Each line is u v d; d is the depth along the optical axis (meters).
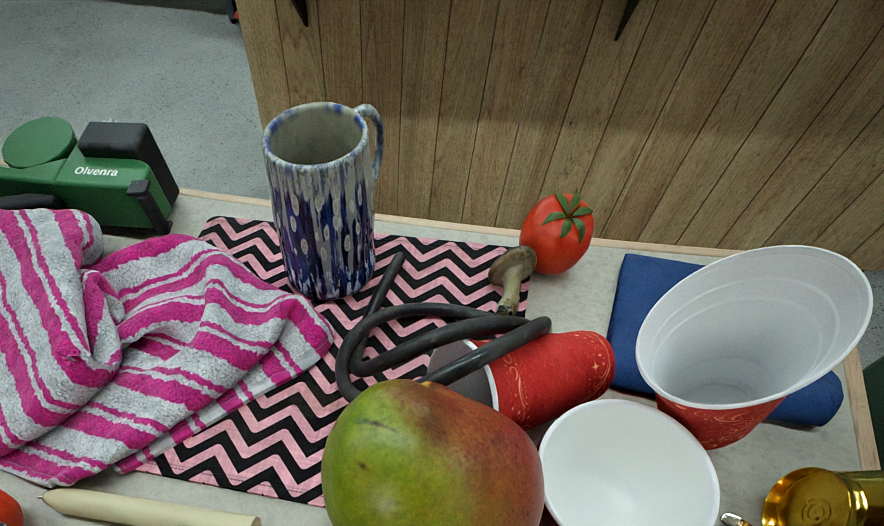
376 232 0.410
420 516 0.171
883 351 1.289
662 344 0.247
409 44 1.160
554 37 1.089
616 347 0.323
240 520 0.278
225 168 1.816
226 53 2.161
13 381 0.321
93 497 0.292
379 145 0.345
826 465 0.294
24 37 2.289
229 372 0.321
